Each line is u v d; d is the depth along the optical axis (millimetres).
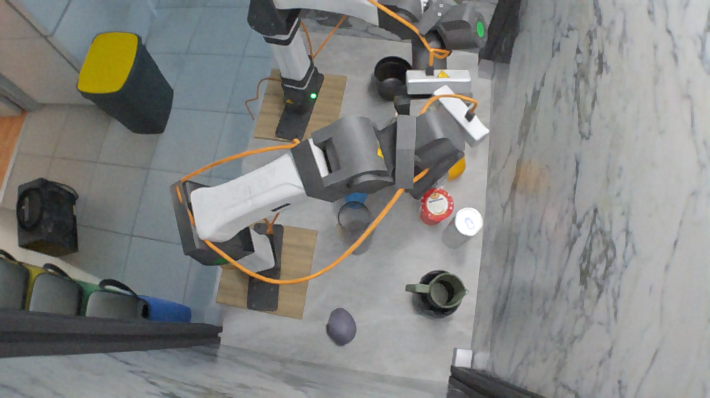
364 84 1105
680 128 295
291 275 962
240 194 497
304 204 1017
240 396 440
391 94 1037
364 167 451
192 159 1955
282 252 977
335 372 808
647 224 335
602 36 455
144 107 1767
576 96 533
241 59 2105
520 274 677
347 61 1127
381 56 1129
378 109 1084
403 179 486
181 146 1976
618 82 413
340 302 952
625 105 396
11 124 2062
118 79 1559
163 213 1884
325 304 951
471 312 939
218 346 861
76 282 1418
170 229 1862
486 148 1048
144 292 1782
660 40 326
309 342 928
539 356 531
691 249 266
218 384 477
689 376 239
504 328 707
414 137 476
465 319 935
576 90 534
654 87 338
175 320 1576
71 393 274
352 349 922
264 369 679
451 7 603
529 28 778
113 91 1544
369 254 981
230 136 1983
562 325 482
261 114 1077
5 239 1861
